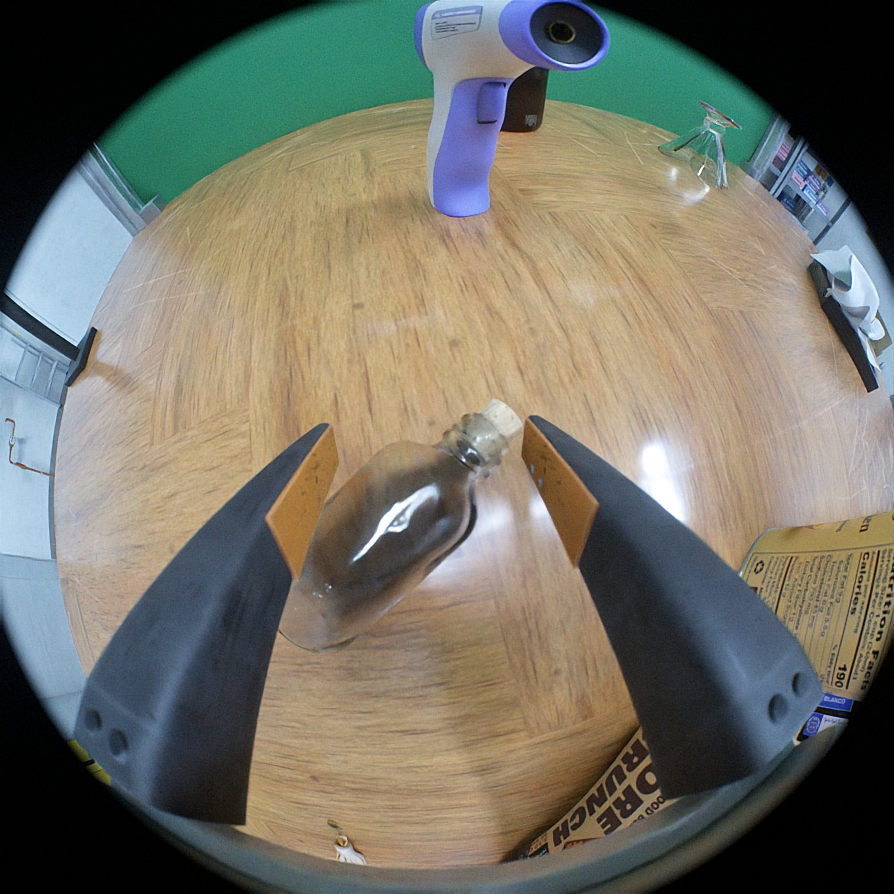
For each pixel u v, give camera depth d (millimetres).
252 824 69
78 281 335
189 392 137
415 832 79
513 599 111
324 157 195
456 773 92
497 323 136
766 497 112
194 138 153
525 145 185
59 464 139
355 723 100
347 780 90
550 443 83
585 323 135
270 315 144
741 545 108
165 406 137
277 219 169
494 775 91
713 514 113
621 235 151
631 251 147
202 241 177
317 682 104
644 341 132
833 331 140
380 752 96
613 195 164
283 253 157
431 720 100
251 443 128
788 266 160
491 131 91
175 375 141
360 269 148
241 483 124
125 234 363
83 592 110
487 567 114
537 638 107
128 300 174
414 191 165
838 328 134
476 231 151
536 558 114
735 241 159
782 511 109
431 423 126
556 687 101
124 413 140
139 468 129
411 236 152
